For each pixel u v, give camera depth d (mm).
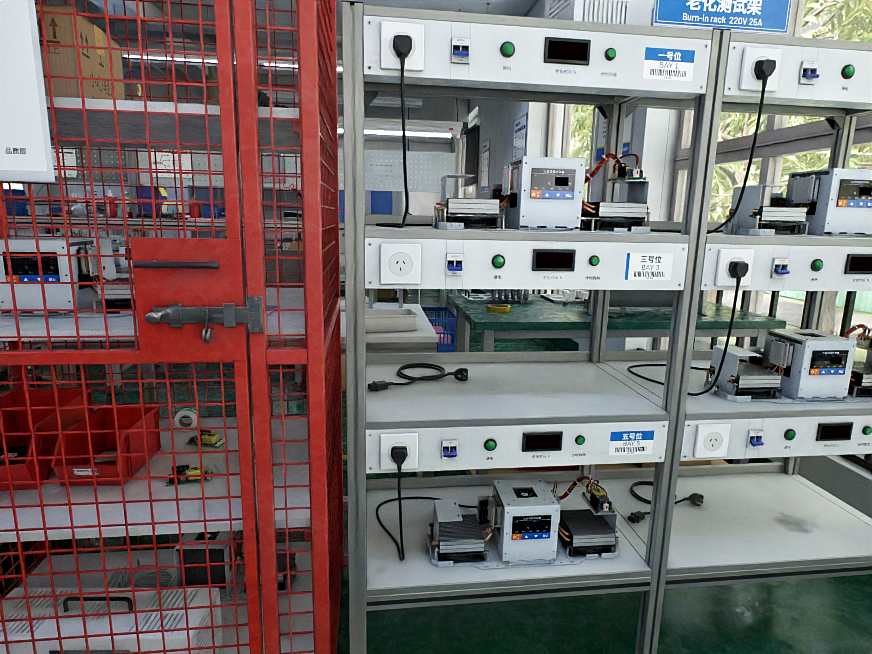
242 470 1090
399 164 4187
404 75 1072
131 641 1212
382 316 1921
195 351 1028
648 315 2116
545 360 1747
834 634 1646
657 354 1794
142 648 1216
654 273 1224
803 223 1387
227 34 932
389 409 1287
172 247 986
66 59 1148
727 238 1231
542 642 1589
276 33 5575
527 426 1259
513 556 1390
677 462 1331
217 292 1012
